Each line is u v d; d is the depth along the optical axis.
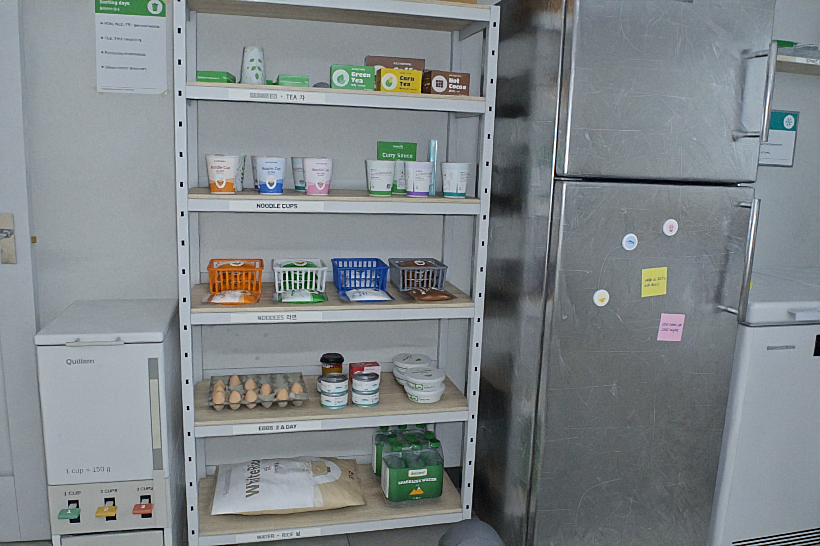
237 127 2.088
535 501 1.777
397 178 2.022
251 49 1.767
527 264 1.822
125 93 1.990
